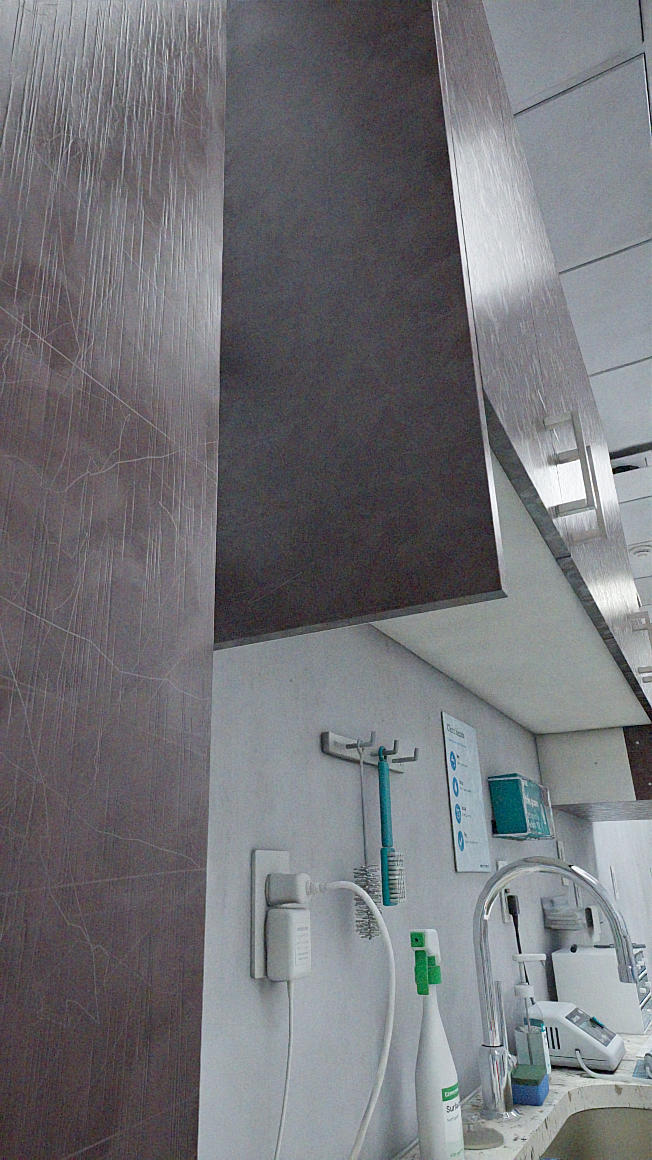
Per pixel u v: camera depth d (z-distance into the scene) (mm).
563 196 2180
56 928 140
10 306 159
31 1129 128
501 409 647
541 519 809
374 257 655
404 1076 979
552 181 2133
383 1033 950
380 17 752
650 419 3250
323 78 764
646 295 2559
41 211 174
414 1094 995
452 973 1202
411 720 1263
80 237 185
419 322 609
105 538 172
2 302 157
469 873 1377
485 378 605
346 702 1043
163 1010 162
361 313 641
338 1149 807
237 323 710
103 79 209
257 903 749
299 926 748
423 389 586
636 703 1771
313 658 978
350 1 782
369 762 1045
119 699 167
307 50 790
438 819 1286
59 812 145
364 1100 875
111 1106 145
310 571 581
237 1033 692
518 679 1532
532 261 1194
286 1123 733
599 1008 1641
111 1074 146
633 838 3781
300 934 747
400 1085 964
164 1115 157
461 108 774
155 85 236
